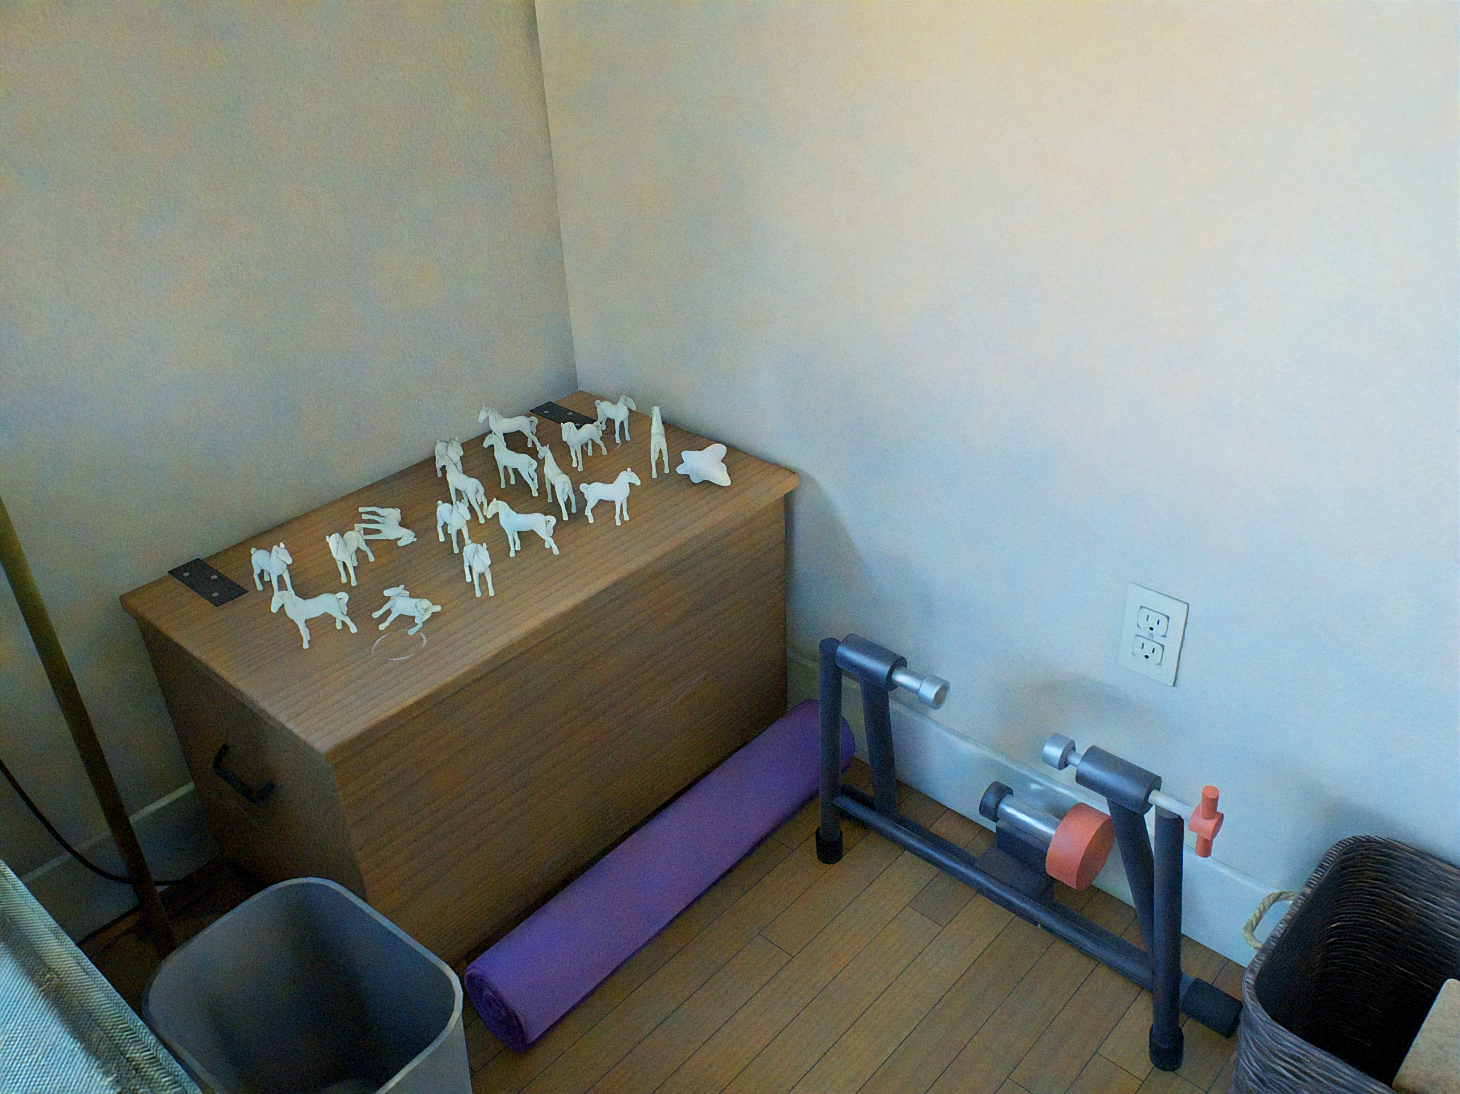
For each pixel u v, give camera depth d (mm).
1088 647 1492
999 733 1653
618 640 1529
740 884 1658
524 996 1401
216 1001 1268
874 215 1439
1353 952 1348
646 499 1623
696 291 1691
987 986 1508
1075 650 1507
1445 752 1246
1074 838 1465
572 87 1689
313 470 1657
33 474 1394
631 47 1586
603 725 1564
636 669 1575
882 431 1569
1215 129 1143
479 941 1525
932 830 1728
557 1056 1449
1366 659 1260
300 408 1611
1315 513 1232
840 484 1659
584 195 1764
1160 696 1451
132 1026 803
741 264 1614
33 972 823
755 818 1643
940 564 1597
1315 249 1128
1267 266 1163
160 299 1432
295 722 1265
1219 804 1459
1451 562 1164
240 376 1536
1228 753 1420
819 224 1499
